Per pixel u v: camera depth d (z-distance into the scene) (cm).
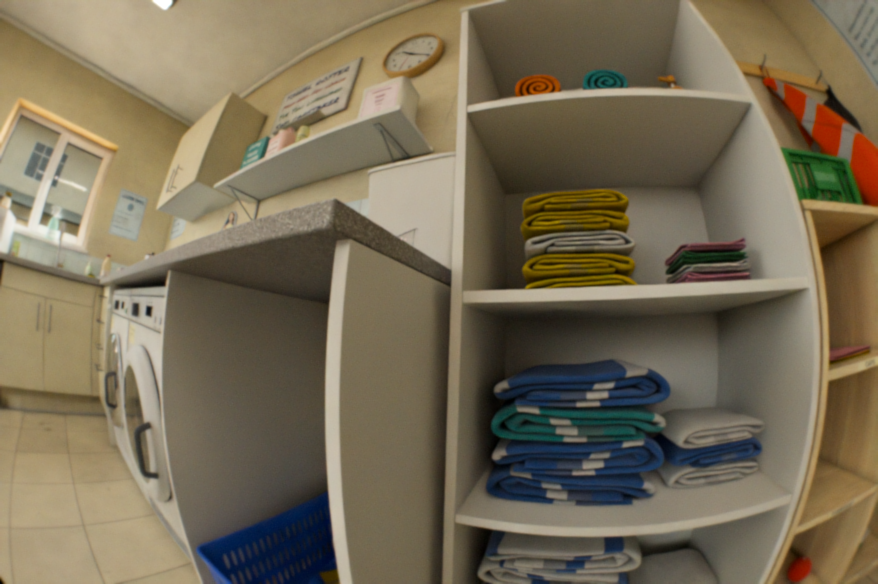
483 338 56.4
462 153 50.3
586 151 61.4
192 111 184.1
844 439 23.1
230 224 113.2
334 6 123.7
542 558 38.6
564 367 60.2
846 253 31.2
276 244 29.7
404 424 35.4
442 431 46.7
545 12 58.0
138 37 86.8
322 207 25.9
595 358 69.5
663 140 52.1
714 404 55.2
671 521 27.5
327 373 25.8
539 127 55.3
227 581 26.3
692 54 48.4
